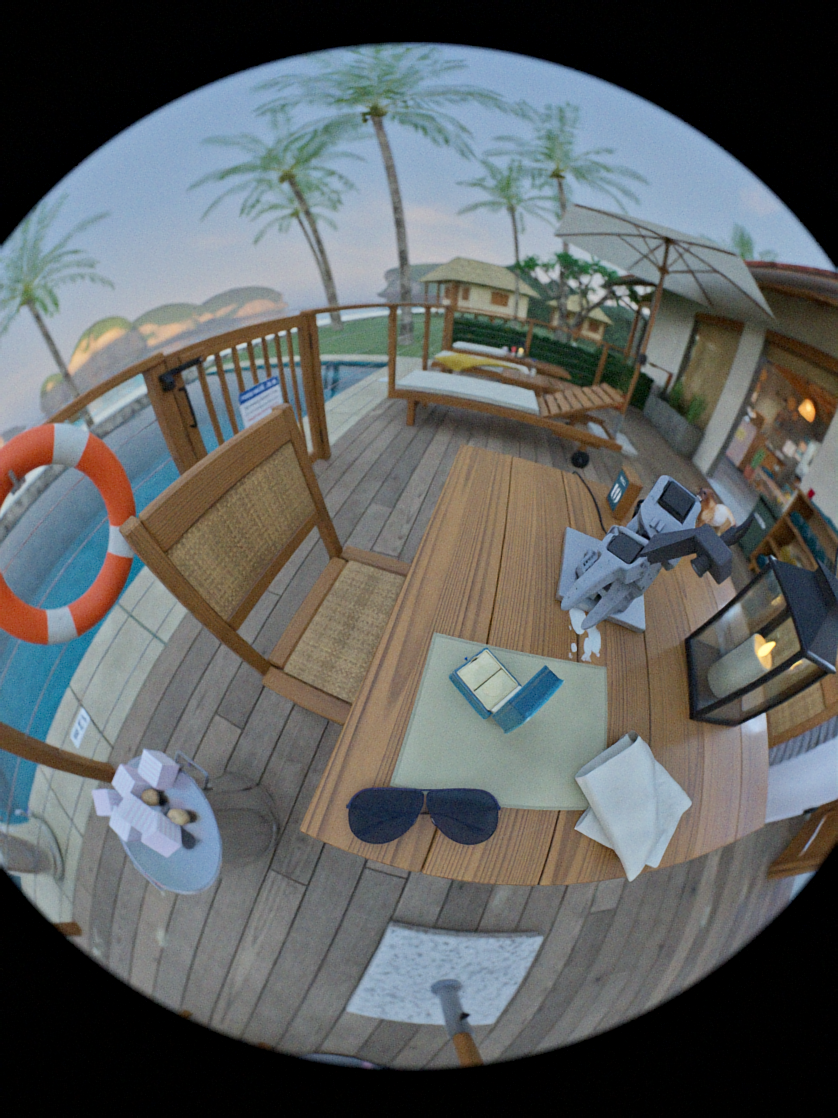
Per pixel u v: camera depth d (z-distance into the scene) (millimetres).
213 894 359
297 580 1285
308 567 1337
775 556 1281
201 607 409
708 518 399
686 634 332
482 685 278
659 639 330
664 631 339
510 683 279
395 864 170
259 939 267
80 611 456
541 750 246
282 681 563
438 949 303
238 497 460
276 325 1033
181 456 837
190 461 888
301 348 1303
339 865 554
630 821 150
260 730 841
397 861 173
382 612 697
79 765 383
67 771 316
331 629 659
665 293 2710
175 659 961
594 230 1172
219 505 424
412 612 360
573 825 186
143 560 306
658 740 233
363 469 1892
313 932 345
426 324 3221
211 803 397
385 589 741
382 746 254
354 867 555
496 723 269
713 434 2367
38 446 247
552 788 216
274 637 1092
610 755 224
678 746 221
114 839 337
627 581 205
